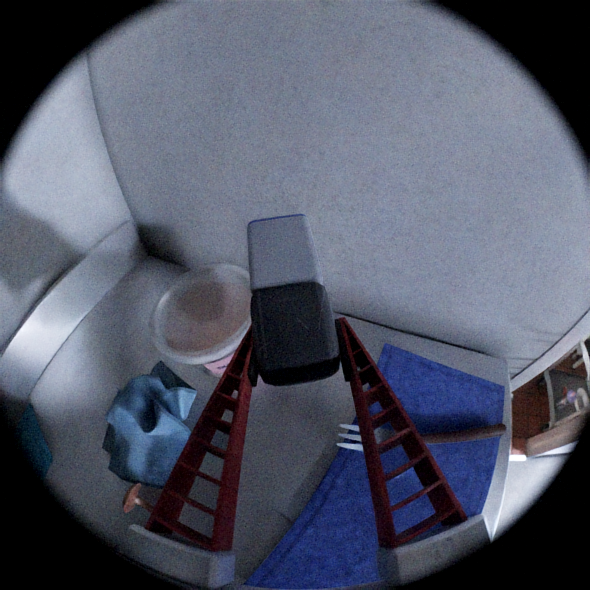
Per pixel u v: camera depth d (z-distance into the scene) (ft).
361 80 0.357
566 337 0.452
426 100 0.328
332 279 0.876
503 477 0.334
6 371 0.397
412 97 0.338
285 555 0.298
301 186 0.647
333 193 0.622
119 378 0.702
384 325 0.935
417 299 0.758
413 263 0.666
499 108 0.240
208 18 0.278
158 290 1.069
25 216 0.494
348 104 0.417
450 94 0.287
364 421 0.193
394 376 0.688
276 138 0.557
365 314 0.938
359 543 0.312
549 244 0.357
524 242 0.412
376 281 0.788
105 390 0.654
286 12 0.252
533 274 0.444
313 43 0.314
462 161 0.388
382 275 0.757
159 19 0.260
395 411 0.200
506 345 0.674
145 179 0.889
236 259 1.040
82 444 0.461
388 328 0.849
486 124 0.289
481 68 0.195
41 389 0.574
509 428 0.454
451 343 0.826
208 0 0.220
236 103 0.504
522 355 0.654
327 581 0.222
